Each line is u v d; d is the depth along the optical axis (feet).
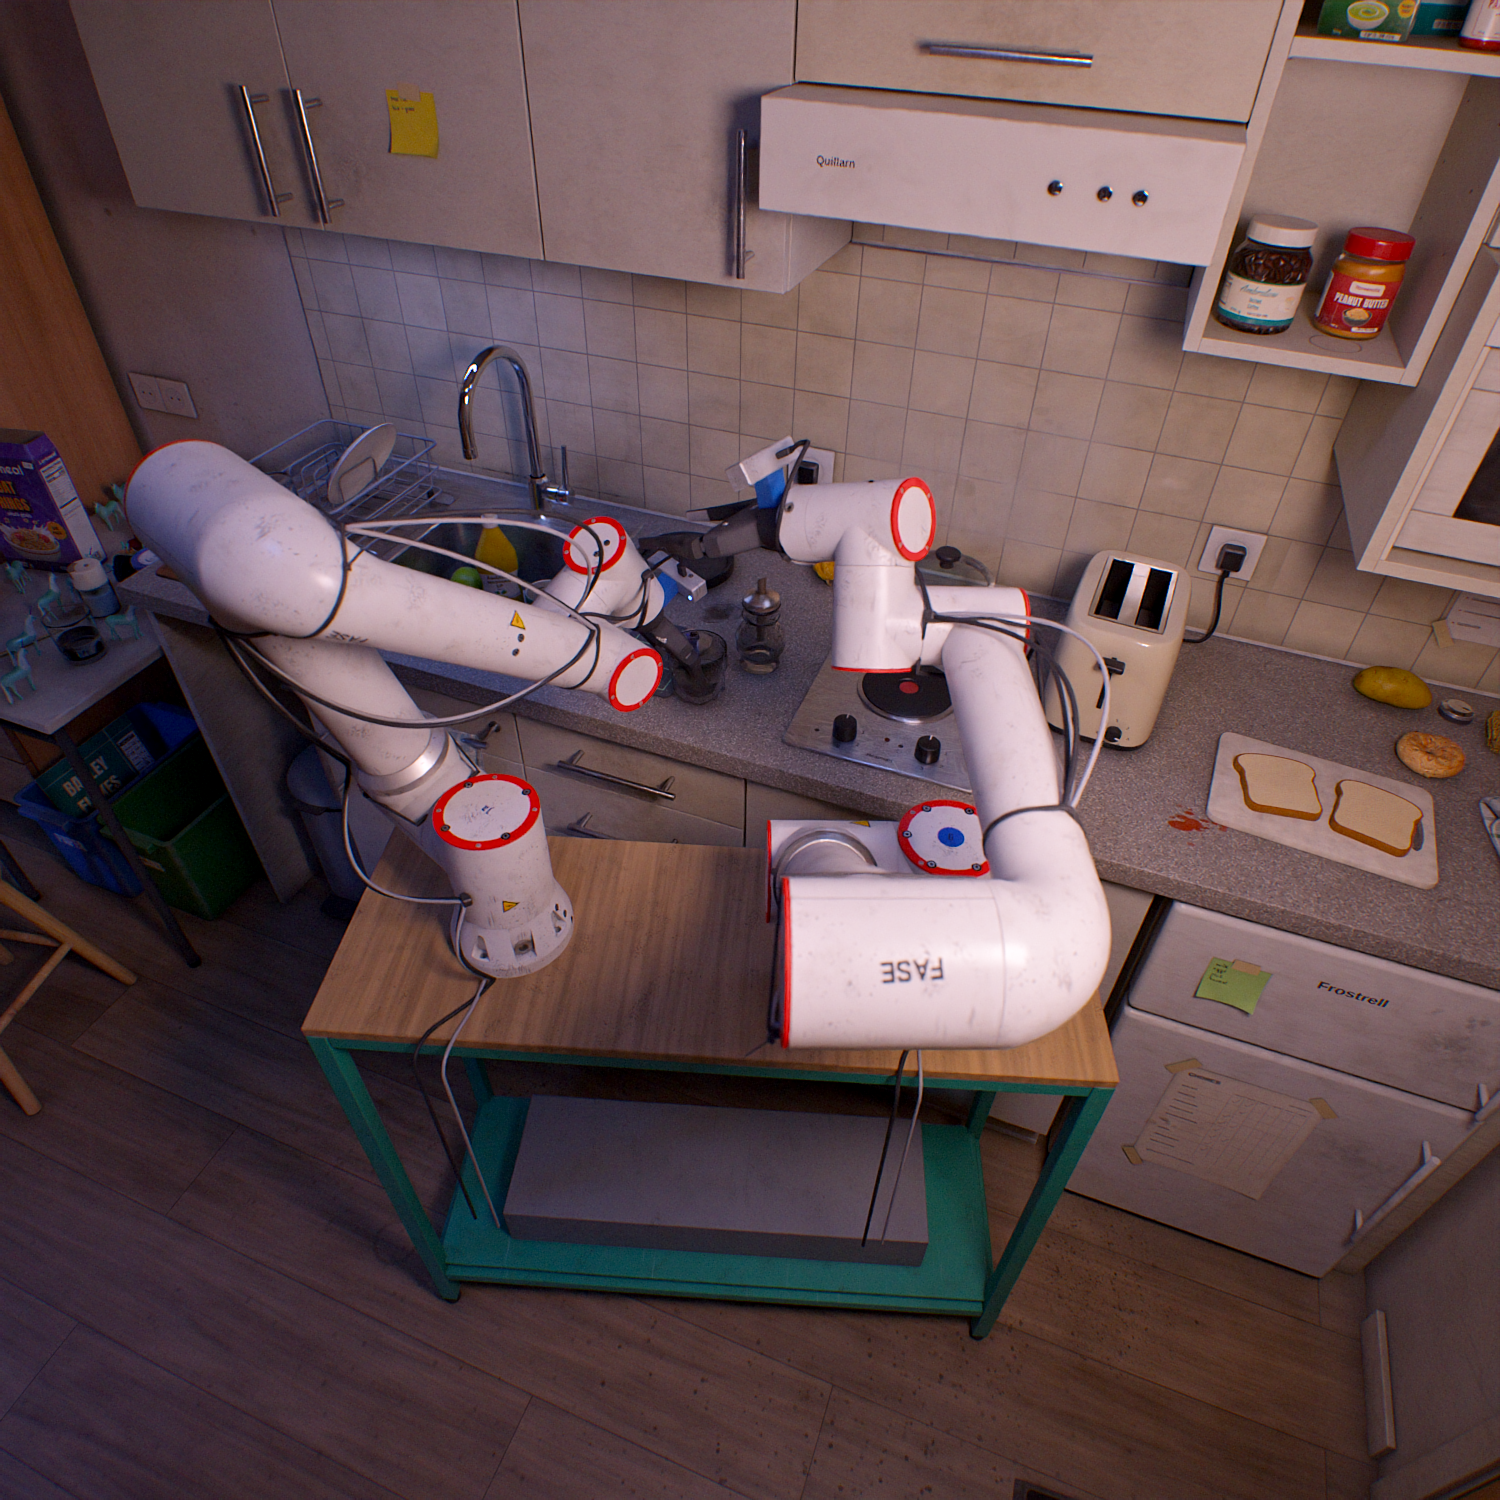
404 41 4.062
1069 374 4.908
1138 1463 4.975
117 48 4.539
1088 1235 5.842
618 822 5.390
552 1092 6.438
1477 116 3.460
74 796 7.392
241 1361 5.191
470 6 3.885
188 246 6.377
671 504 6.255
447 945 3.915
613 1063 3.654
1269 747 4.706
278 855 7.326
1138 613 4.633
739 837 5.103
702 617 5.457
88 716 7.815
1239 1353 5.375
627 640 3.592
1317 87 3.854
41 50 5.846
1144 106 3.323
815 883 2.186
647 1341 5.340
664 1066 3.649
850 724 4.633
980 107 3.354
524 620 3.133
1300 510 4.913
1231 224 3.499
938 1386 5.218
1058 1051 3.638
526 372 5.643
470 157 4.276
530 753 5.292
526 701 4.876
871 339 5.154
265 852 7.185
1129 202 3.207
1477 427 3.375
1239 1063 4.670
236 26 4.273
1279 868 4.159
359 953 3.871
